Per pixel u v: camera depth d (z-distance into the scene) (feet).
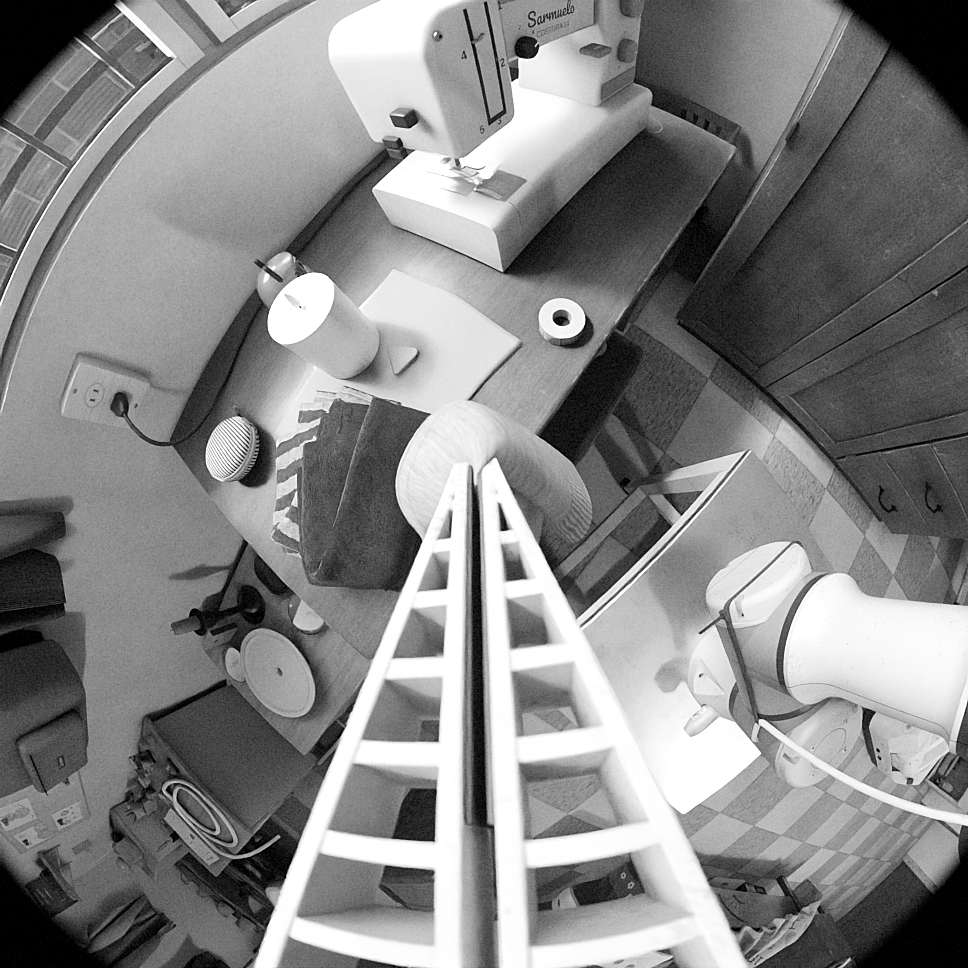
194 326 1.247
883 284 1.024
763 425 3.159
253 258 1.285
